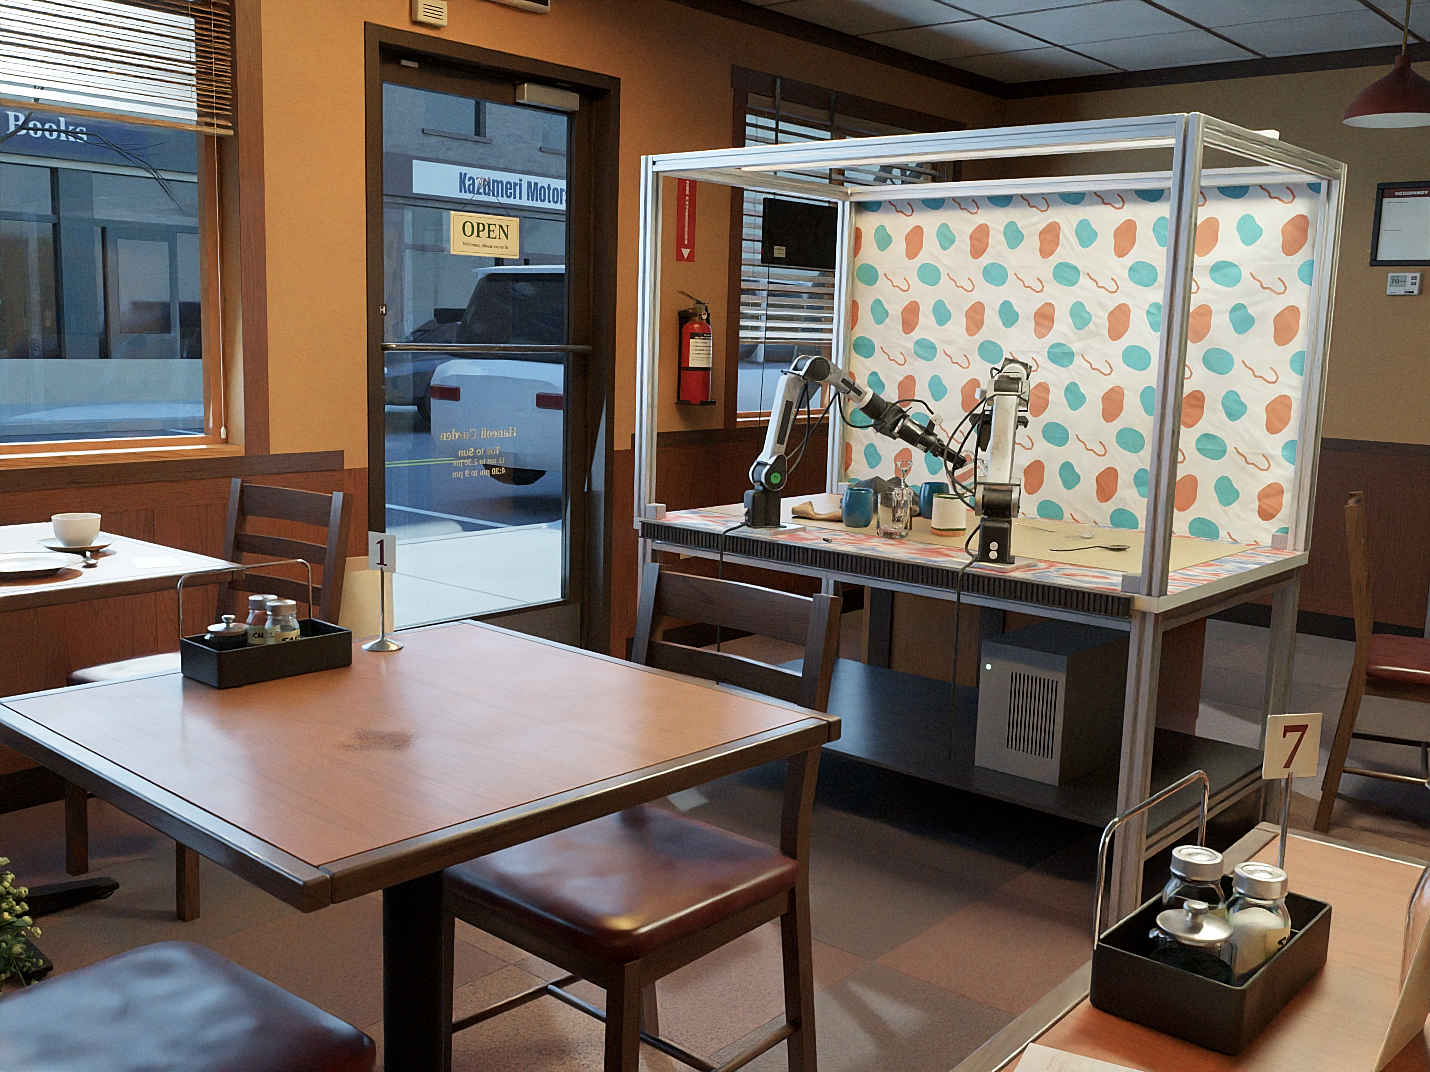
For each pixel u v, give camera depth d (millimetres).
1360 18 5033
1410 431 5575
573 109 4560
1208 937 963
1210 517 3492
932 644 4225
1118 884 2803
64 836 3242
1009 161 6604
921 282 3978
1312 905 1084
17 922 2054
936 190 3882
